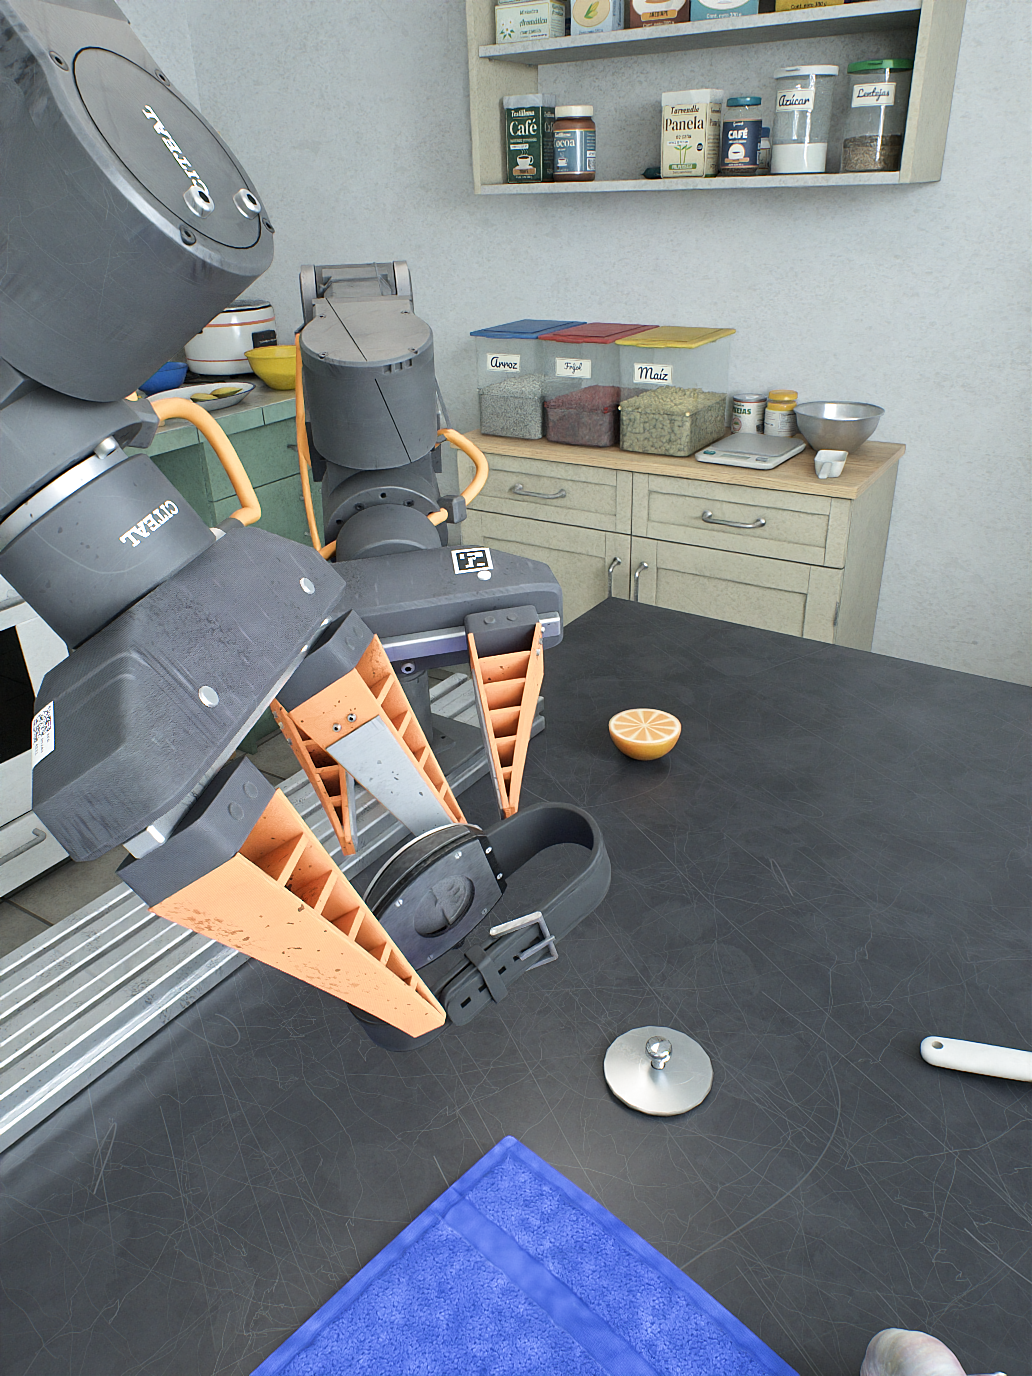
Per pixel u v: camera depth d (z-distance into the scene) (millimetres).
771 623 2009
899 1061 662
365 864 863
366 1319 517
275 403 2362
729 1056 670
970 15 1732
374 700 320
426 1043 298
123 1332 518
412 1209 576
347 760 330
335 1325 514
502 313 2464
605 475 2069
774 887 828
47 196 195
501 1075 661
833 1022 694
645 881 840
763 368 2172
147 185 199
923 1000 710
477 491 473
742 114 1984
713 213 2098
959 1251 544
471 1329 511
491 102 2056
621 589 2161
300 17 2435
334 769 357
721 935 777
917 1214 565
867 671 1182
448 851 312
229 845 226
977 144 1802
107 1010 669
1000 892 814
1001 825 897
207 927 242
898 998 713
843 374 2087
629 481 2044
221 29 2572
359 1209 577
